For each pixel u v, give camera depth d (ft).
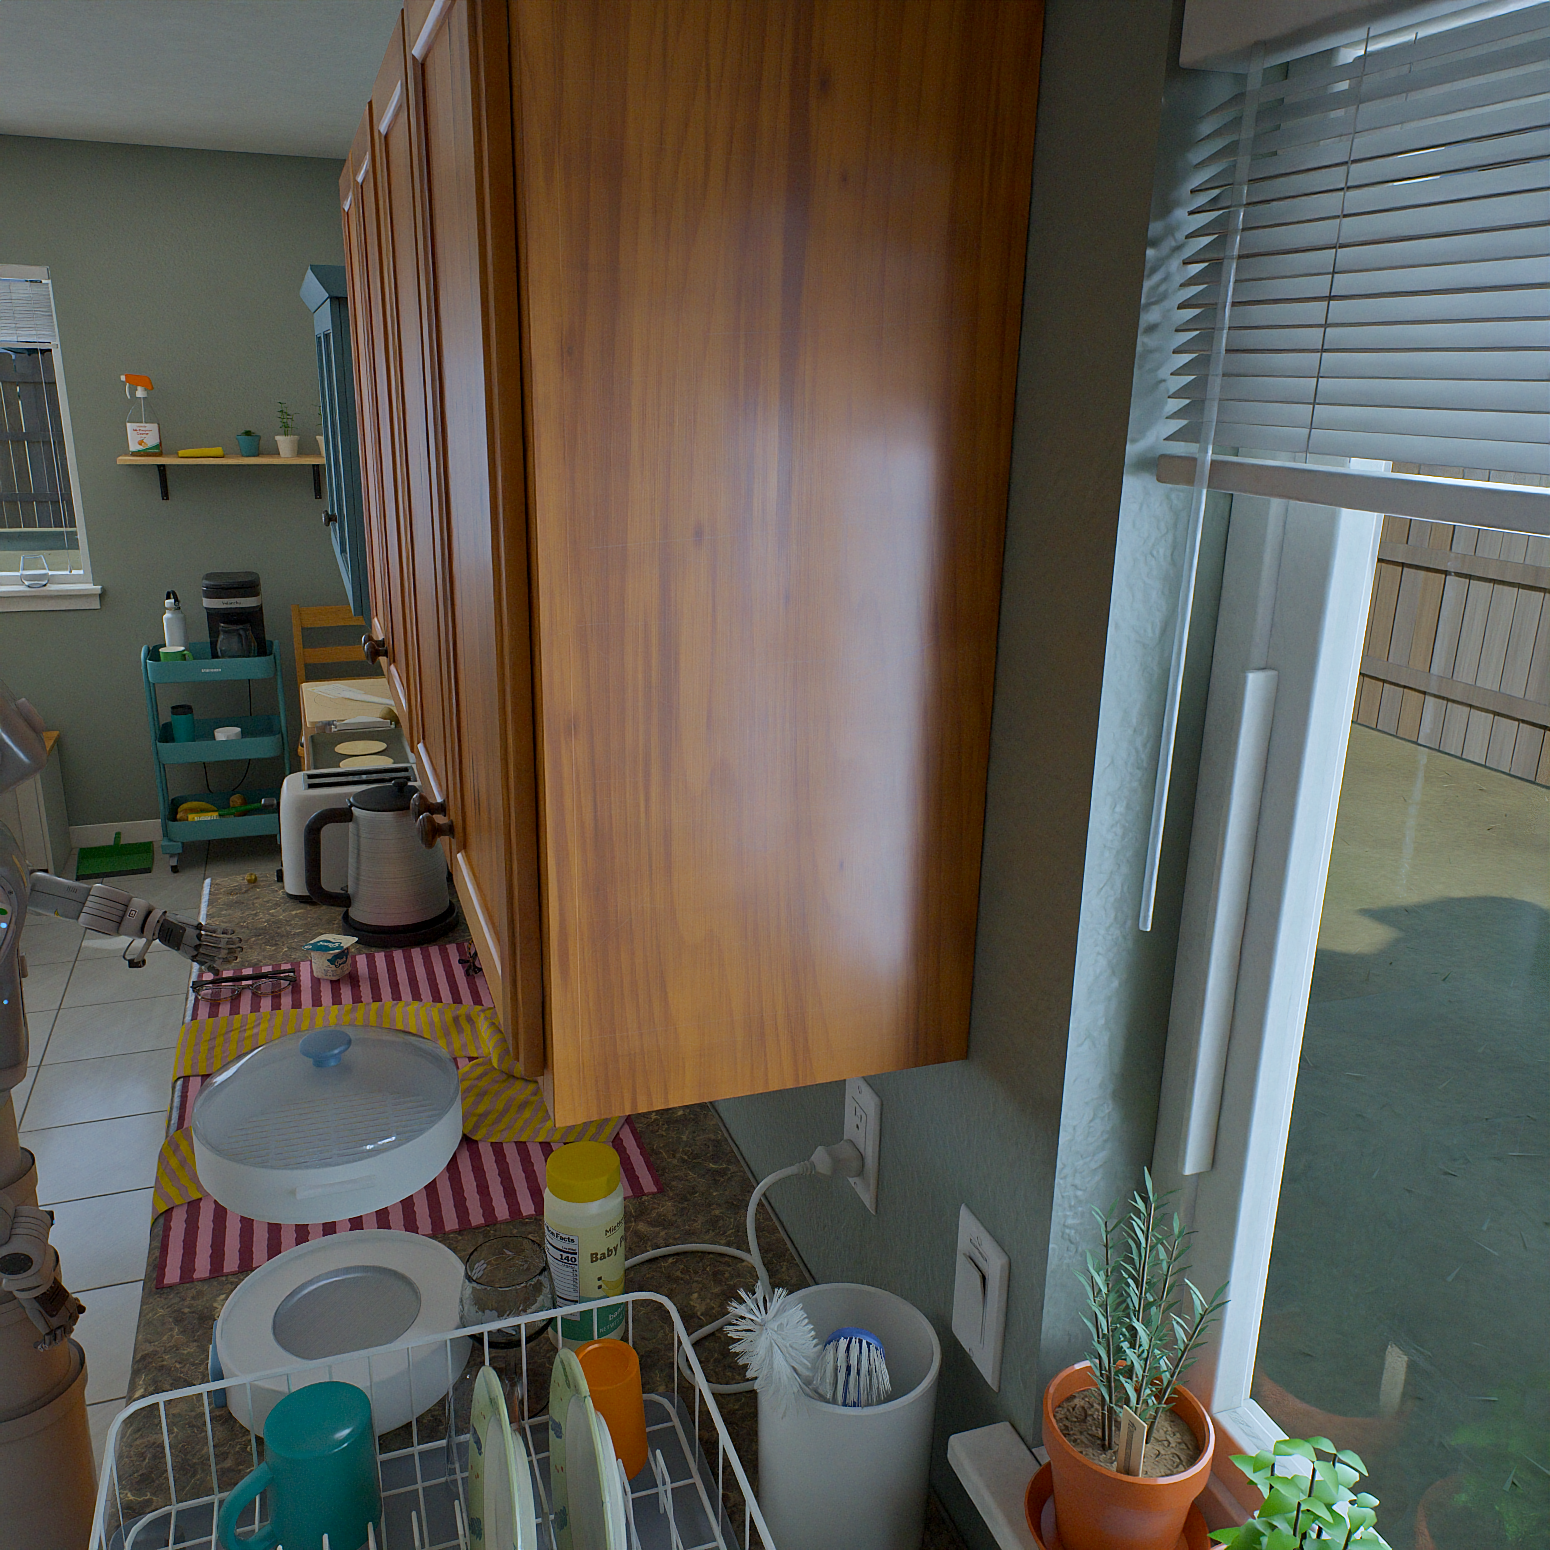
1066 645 2.643
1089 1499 2.649
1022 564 2.779
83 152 14.613
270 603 16.537
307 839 6.728
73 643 15.959
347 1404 3.332
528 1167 4.997
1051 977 2.802
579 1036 2.832
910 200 2.557
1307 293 2.035
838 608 2.752
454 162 2.811
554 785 2.653
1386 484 1.899
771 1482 3.320
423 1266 4.139
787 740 2.801
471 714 3.355
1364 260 1.940
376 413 5.674
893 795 2.922
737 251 2.480
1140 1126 2.892
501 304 2.443
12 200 14.533
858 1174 3.877
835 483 2.672
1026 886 2.870
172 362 15.449
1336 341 1.997
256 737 16.534
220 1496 3.447
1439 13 1.862
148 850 16.427
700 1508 3.530
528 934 2.817
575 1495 3.196
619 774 2.701
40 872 6.192
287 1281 4.065
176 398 15.566
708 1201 4.818
